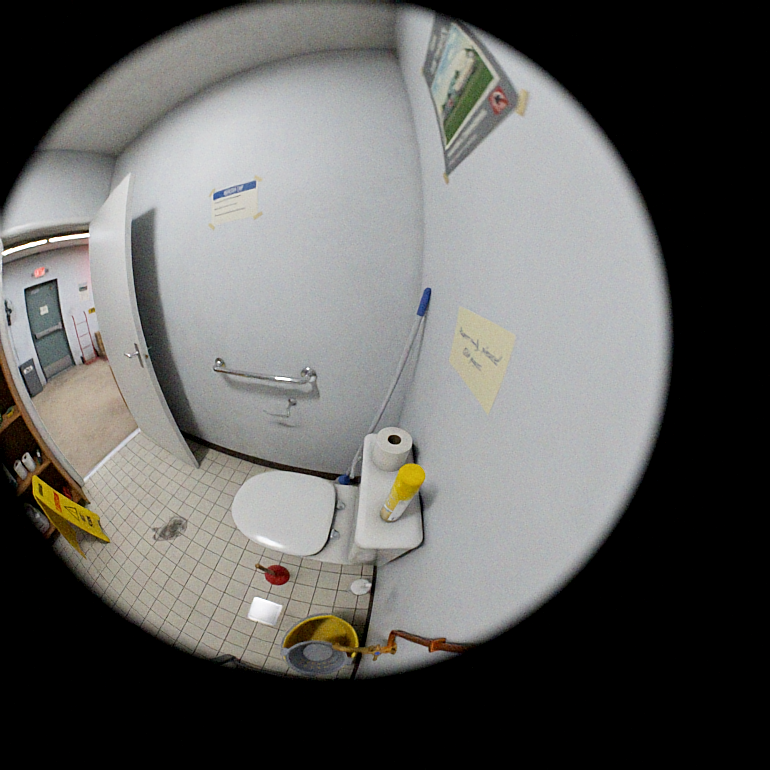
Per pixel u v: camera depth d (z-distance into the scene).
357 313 0.808
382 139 0.538
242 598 0.371
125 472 0.915
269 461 1.279
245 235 0.779
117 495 0.686
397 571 0.349
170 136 0.607
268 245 0.778
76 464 0.670
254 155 0.639
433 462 0.427
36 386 1.041
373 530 0.346
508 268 0.215
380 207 0.650
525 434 0.155
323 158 0.612
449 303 0.455
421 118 0.394
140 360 0.861
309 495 0.739
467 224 0.323
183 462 1.218
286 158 0.631
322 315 0.839
